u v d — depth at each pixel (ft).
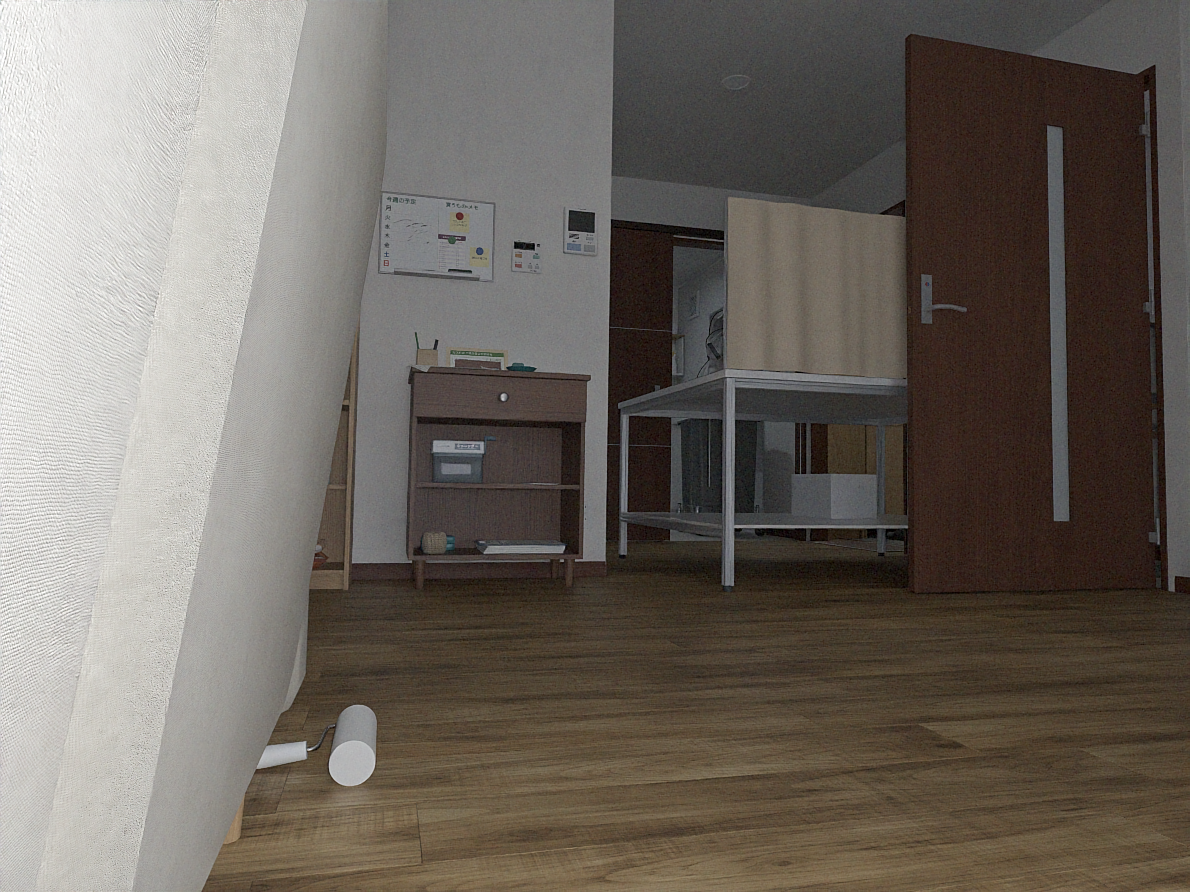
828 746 3.734
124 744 0.738
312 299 1.344
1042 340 9.826
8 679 0.410
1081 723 4.173
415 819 2.852
